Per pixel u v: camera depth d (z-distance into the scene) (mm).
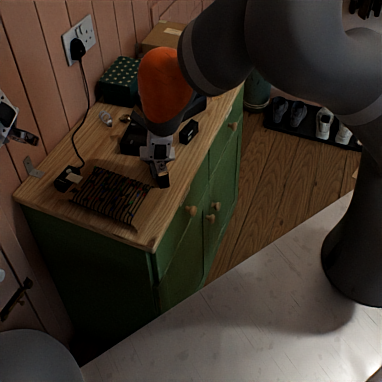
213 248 1736
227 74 681
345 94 597
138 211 1047
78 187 1109
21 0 1008
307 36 507
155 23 1684
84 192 1096
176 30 1507
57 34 1160
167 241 1122
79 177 1127
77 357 1606
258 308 976
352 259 953
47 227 1179
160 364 891
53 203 1096
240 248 1944
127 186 1108
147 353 907
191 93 878
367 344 912
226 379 867
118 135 1287
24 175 1163
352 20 2271
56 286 1435
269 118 2616
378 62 596
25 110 1108
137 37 1598
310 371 875
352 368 877
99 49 1371
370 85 603
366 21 2245
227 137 1518
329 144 2443
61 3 1147
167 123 925
